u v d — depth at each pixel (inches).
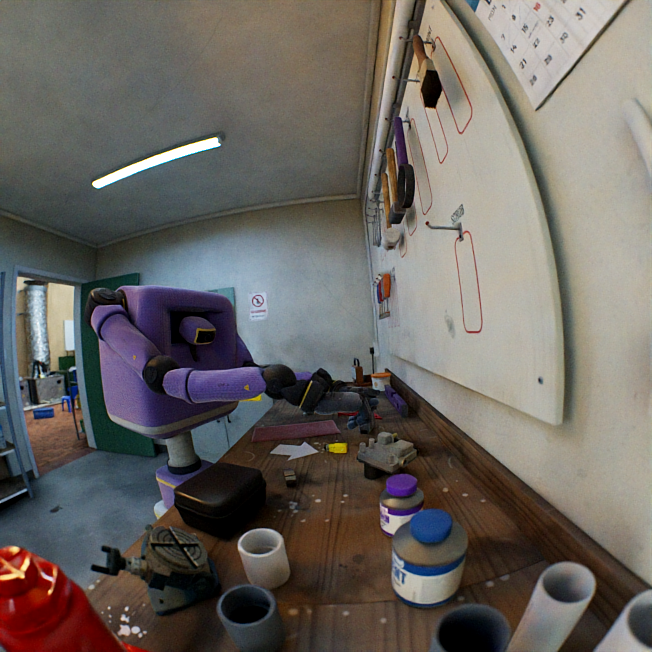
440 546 8.71
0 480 38.89
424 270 28.98
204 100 44.18
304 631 7.24
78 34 15.80
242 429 82.89
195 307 30.83
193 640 5.84
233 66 36.81
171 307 27.43
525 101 9.36
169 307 27.17
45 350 178.52
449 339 23.34
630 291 6.41
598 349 8.27
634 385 6.27
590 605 4.51
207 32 27.25
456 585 8.23
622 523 5.36
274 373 19.93
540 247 10.18
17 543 24.27
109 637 3.14
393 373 62.03
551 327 10.03
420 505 13.76
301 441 31.92
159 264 103.37
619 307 7.03
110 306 22.39
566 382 10.34
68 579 3.69
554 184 9.51
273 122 56.47
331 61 39.09
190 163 66.46
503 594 7.49
